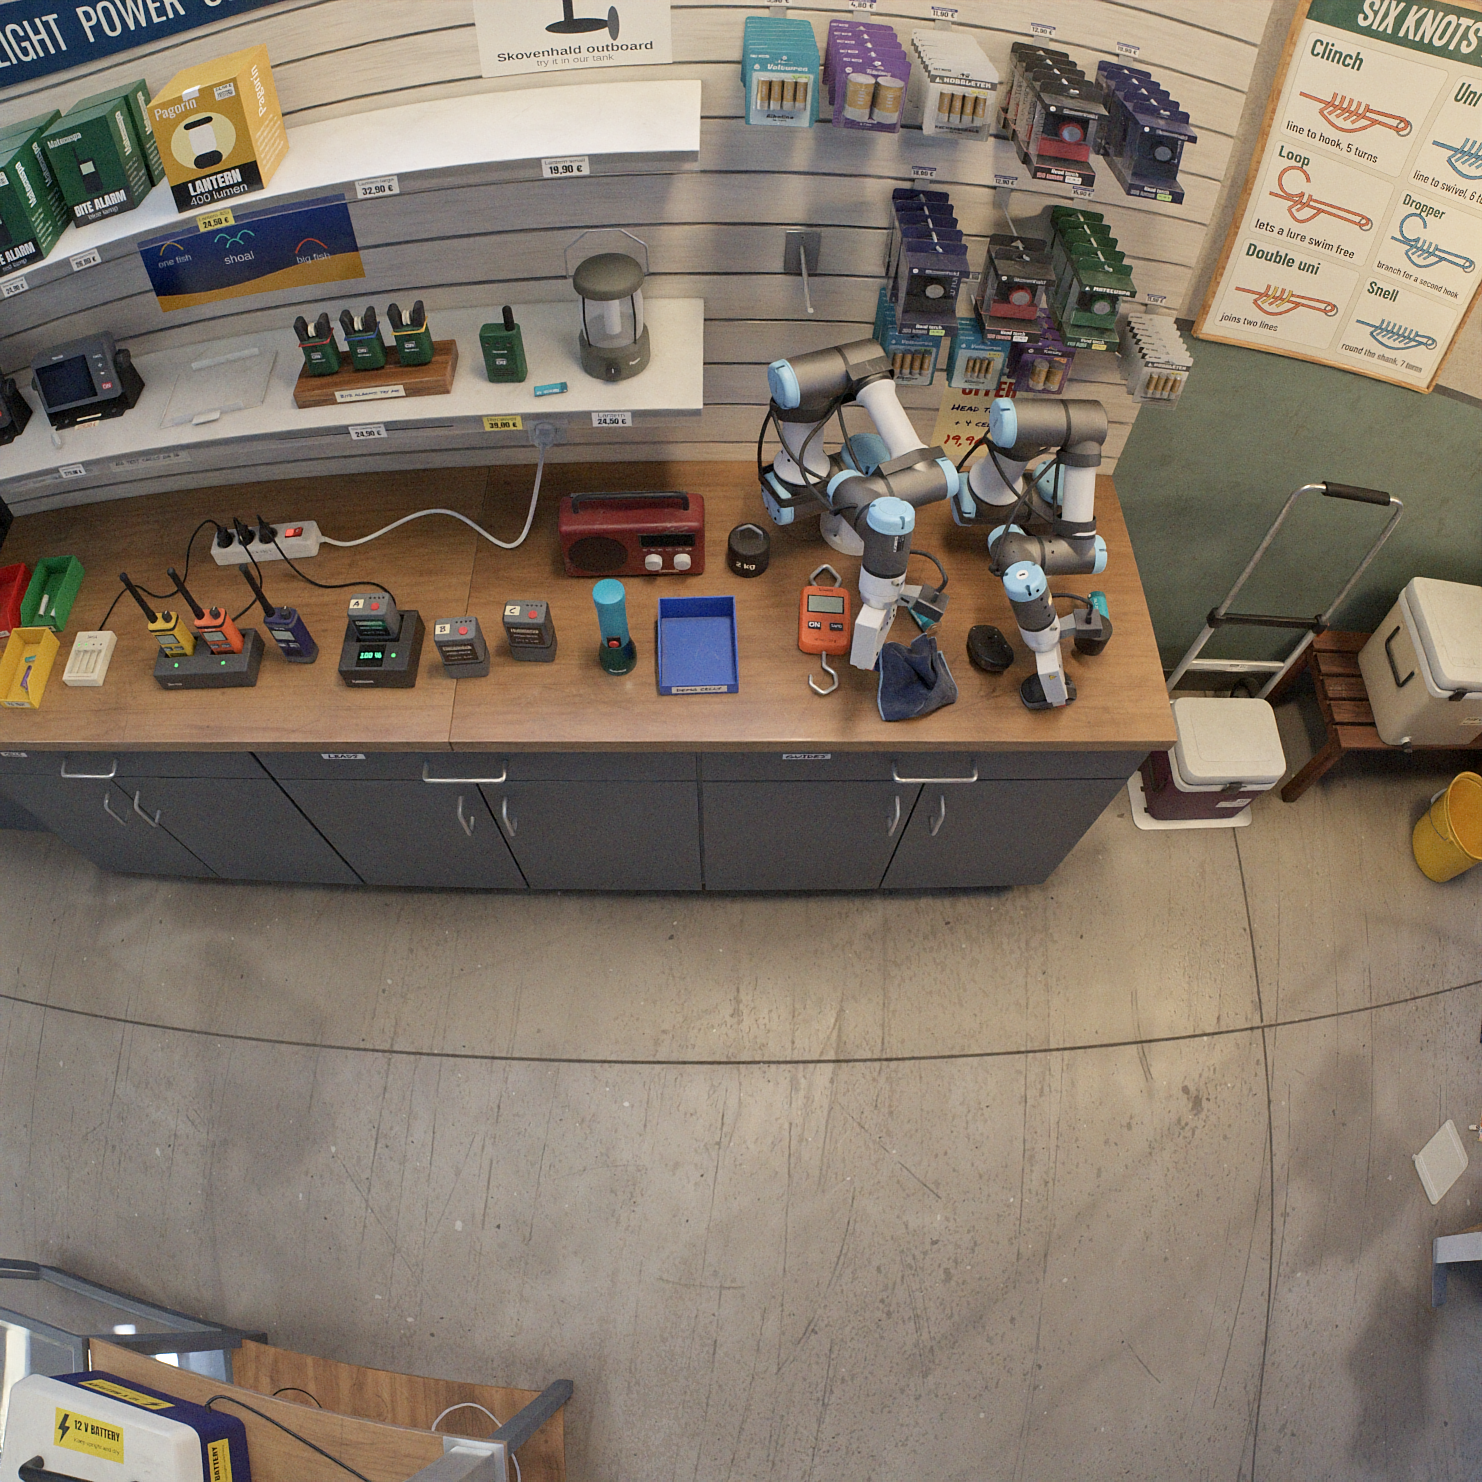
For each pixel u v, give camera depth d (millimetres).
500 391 1454
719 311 1579
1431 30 895
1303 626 2124
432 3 1013
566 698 1676
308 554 1805
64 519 1886
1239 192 1281
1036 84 1032
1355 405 1681
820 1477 1814
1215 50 1006
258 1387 1725
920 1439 1854
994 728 1655
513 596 1768
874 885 2342
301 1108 2205
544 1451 1715
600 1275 2054
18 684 1691
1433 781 2597
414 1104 2223
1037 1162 2164
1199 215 1316
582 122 1117
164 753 1729
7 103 971
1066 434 1421
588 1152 2184
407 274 1476
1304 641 2184
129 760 1757
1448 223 1182
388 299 1520
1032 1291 2020
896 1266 2062
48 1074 2184
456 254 1448
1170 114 1011
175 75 941
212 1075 2228
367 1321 1972
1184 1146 2162
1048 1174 2150
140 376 1518
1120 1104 2219
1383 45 929
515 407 1438
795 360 1438
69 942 2362
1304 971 2350
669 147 1081
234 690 1684
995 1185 2143
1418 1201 2008
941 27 1071
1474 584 2174
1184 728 2340
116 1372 1191
